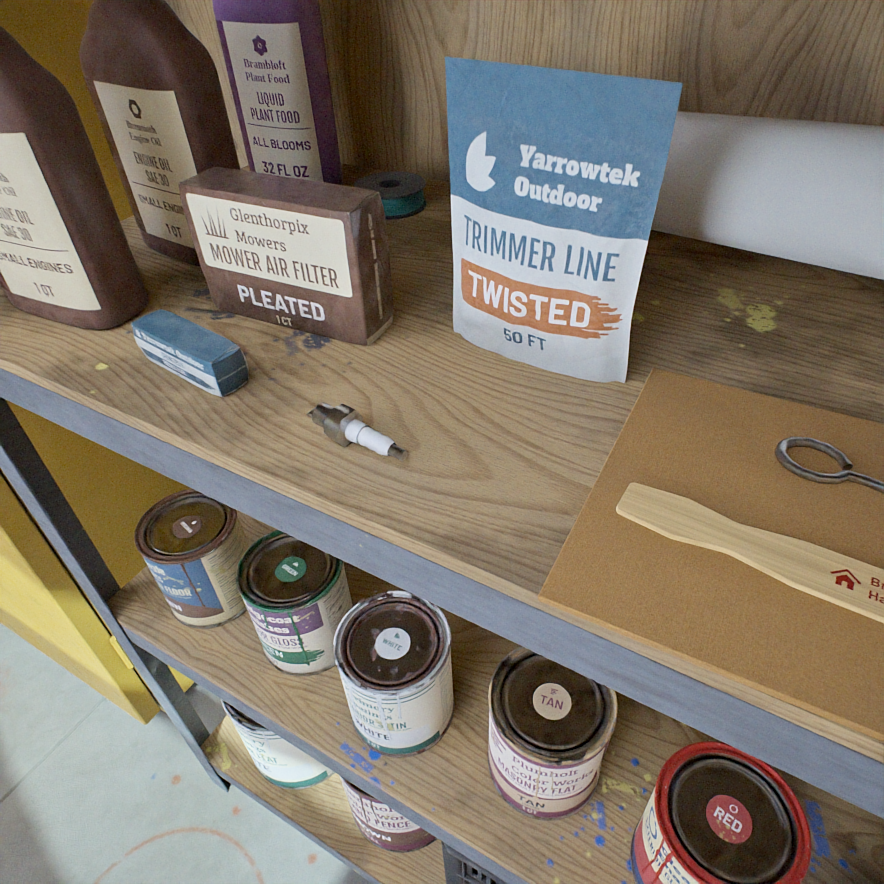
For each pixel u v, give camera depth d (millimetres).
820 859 558
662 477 346
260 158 648
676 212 439
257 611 634
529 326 412
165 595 728
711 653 268
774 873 448
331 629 673
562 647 314
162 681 918
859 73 480
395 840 893
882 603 280
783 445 355
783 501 331
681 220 443
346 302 439
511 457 368
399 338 466
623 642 286
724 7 498
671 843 463
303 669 694
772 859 459
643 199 336
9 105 384
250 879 1007
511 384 420
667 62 538
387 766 628
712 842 468
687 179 423
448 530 328
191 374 422
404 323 482
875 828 574
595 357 407
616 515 327
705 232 443
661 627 278
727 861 459
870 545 308
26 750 1170
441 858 916
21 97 386
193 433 393
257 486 377
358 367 440
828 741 256
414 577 347
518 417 394
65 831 1067
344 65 690
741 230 425
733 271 527
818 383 411
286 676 702
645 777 613
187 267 564
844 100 494
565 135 344
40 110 394
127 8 448
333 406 408
